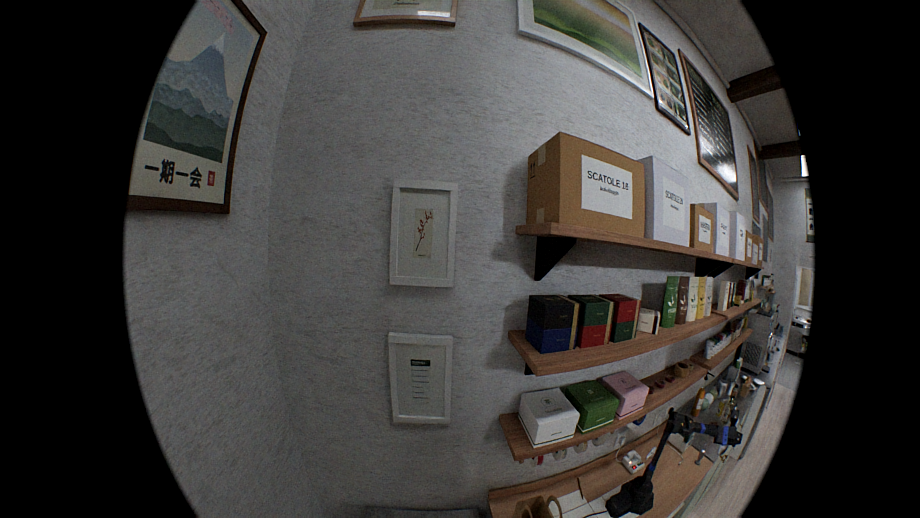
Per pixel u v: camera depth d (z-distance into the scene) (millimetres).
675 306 721
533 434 625
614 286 822
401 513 715
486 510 805
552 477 851
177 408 150
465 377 750
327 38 575
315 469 684
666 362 946
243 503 253
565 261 775
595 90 751
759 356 944
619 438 914
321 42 572
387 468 733
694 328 666
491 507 757
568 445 616
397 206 649
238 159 408
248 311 496
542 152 599
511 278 747
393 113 649
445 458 766
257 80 402
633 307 640
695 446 734
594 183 524
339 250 656
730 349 907
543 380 800
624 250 819
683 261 909
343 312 671
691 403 1073
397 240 662
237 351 423
